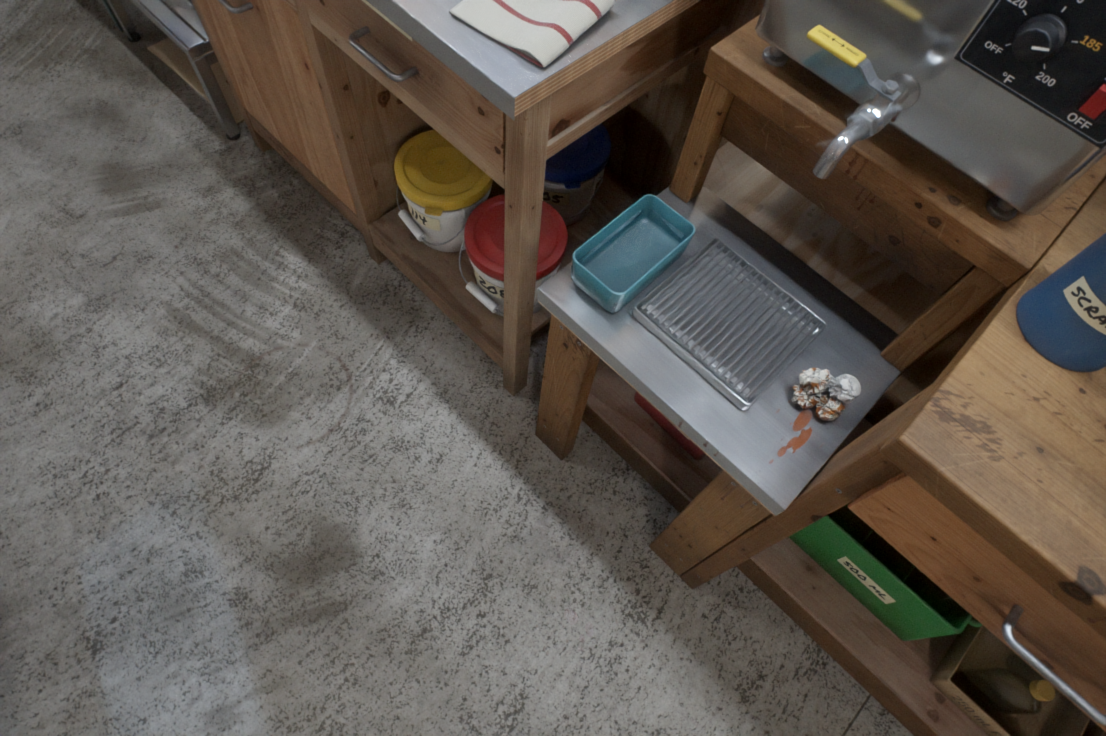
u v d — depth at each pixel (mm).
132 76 1912
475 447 1494
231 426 1466
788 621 1382
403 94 1004
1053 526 566
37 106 1830
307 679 1255
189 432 1451
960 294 784
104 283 1599
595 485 1479
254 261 1665
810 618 1269
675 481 1342
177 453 1428
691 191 1013
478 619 1330
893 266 1019
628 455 1426
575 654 1316
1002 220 724
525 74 763
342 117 1272
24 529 1331
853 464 715
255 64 1406
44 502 1358
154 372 1507
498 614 1338
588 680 1297
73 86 1875
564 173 1415
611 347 907
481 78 768
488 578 1368
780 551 1296
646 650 1332
